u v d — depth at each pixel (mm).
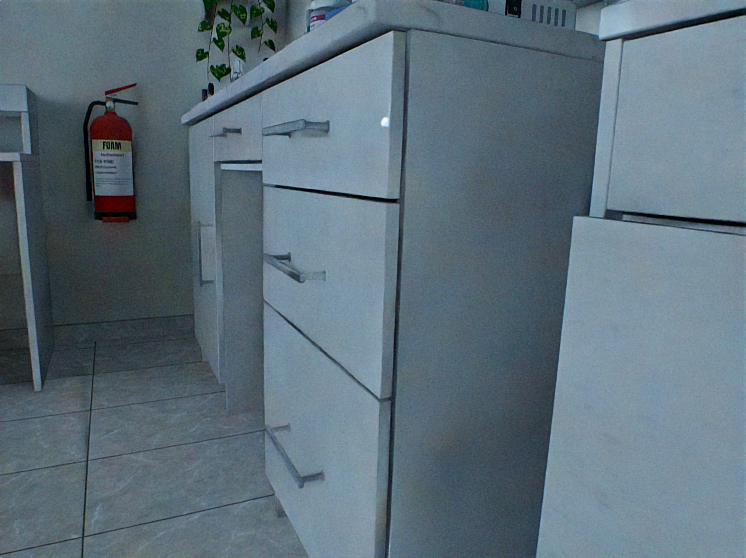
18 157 1507
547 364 684
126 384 1747
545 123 610
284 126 701
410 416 603
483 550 698
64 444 1354
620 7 439
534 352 670
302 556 993
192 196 1811
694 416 388
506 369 654
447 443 635
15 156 1503
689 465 393
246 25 2193
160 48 2073
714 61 377
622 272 439
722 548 372
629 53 440
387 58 521
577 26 876
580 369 486
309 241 757
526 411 684
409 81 526
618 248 441
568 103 619
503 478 689
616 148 458
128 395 1664
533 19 634
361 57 573
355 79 590
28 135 1725
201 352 1972
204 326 1726
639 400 431
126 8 1995
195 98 2165
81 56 1960
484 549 699
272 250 935
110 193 1943
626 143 448
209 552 992
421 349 592
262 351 1567
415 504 631
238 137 1129
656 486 420
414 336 585
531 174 615
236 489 1196
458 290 599
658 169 423
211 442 1399
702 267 377
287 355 889
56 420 1479
